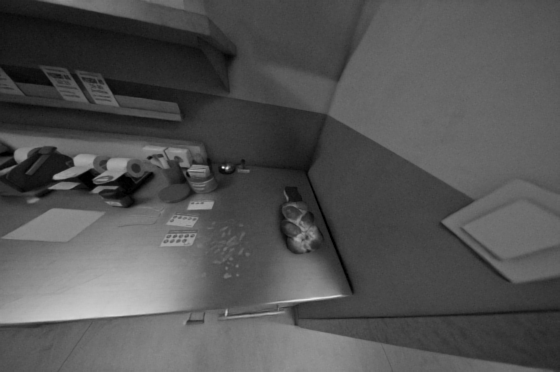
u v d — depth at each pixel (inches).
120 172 17.55
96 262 11.75
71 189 16.96
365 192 13.57
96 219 14.72
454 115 7.21
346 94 17.58
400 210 9.98
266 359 30.10
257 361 29.67
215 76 18.25
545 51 4.68
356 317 13.88
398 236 10.03
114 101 16.74
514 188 4.96
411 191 9.28
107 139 20.58
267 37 16.06
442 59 7.77
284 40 16.36
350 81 16.81
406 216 9.54
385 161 11.44
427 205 8.31
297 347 32.29
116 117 20.59
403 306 9.38
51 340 26.94
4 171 13.95
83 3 7.79
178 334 30.83
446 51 7.59
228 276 12.65
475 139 6.43
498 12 5.74
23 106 18.35
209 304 10.90
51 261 11.23
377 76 12.60
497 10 5.77
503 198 5.20
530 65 4.99
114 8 8.06
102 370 25.44
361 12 15.11
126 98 16.73
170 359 27.94
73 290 10.14
